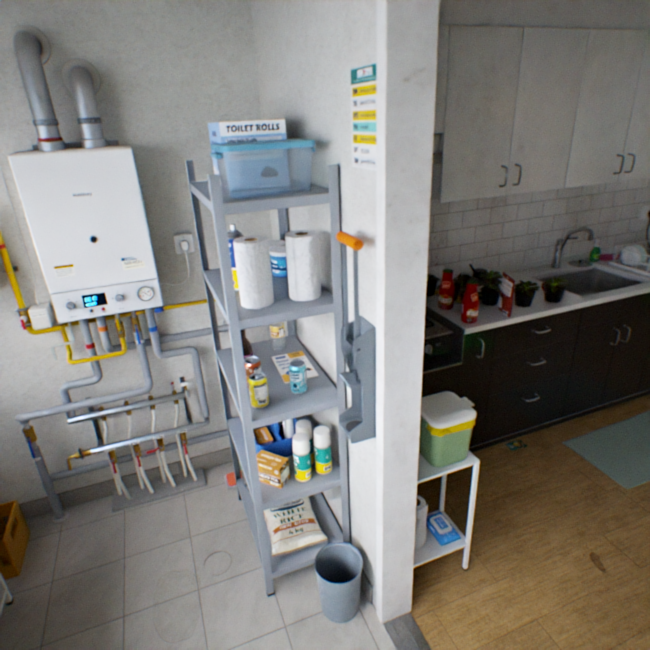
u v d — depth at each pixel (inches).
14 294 77.27
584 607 73.16
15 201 74.57
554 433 112.41
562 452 106.12
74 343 85.89
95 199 70.52
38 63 65.09
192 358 92.05
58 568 83.76
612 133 97.55
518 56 83.26
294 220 76.24
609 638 68.75
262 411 65.49
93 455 95.33
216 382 99.49
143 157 78.92
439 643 69.14
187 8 73.56
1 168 72.35
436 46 42.16
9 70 68.43
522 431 111.53
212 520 92.35
